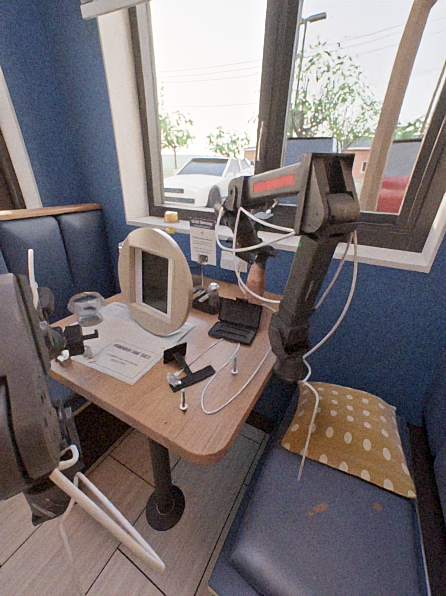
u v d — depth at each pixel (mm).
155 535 955
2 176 1204
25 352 145
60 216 1141
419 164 819
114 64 1043
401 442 808
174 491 1068
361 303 875
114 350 681
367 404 803
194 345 710
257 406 1295
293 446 764
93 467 1156
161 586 850
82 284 1284
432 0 693
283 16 832
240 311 789
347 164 431
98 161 1213
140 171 1262
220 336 738
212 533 962
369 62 777
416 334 829
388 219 887
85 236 1233
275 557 566
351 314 905
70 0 993
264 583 540
